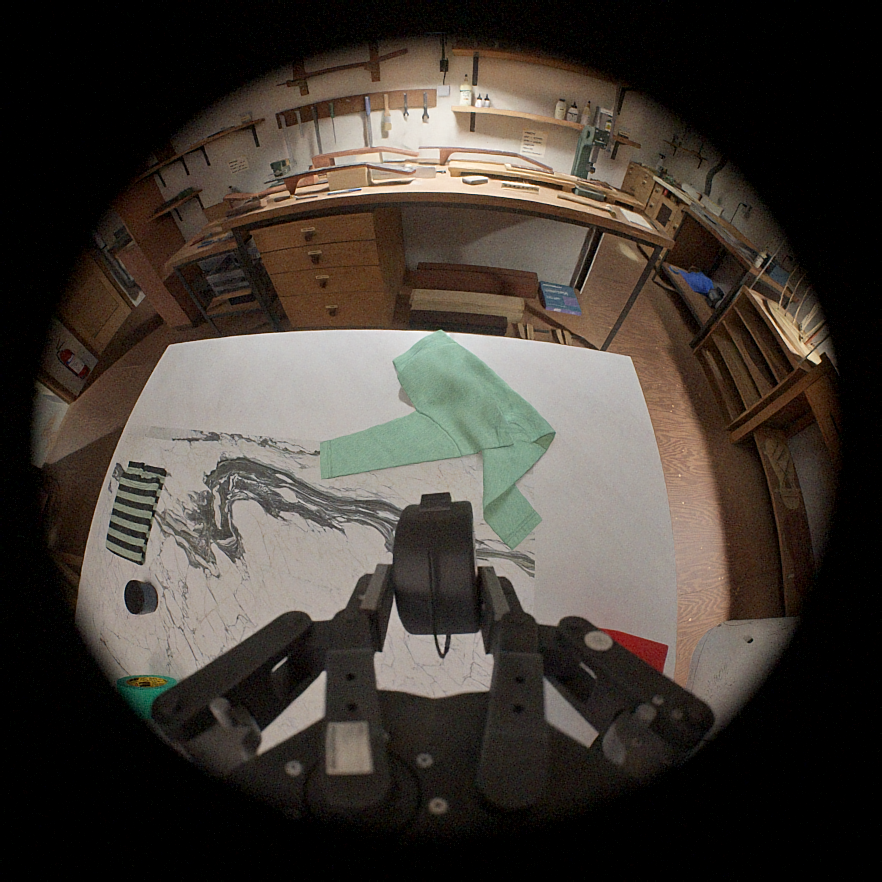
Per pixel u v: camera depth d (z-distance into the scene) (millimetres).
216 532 416
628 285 2058
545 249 1557
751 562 1016
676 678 814
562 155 997
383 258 1194
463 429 496
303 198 836
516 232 1487
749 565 1010
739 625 176
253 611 362
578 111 752
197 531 414
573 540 421
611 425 513
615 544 414
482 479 465
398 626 366
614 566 398
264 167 1080
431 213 1434
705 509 1186
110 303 1817
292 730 277
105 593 328
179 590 362
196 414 529
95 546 371
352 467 472
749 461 1303
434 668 338
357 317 1450
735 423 1319
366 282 1246
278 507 441
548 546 418
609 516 436
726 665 150
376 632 91
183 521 420
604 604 372
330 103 778
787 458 1088
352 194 817
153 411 537
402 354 582
